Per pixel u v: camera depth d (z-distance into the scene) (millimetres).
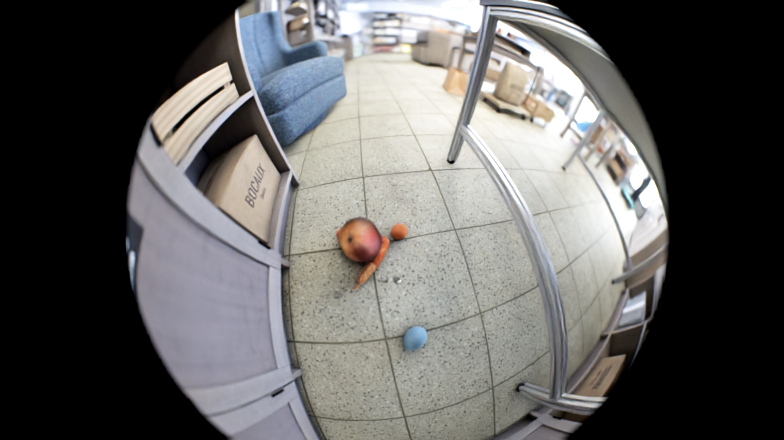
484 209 618
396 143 791
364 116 943
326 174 681
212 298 142
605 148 1601
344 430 223
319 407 265
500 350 373
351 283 478
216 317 135
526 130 1080
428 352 386
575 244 552
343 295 459
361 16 2243
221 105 161
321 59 568
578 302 409
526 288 468
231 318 171
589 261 502
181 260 90
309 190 638
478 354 375
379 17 2299
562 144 1144
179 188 87
